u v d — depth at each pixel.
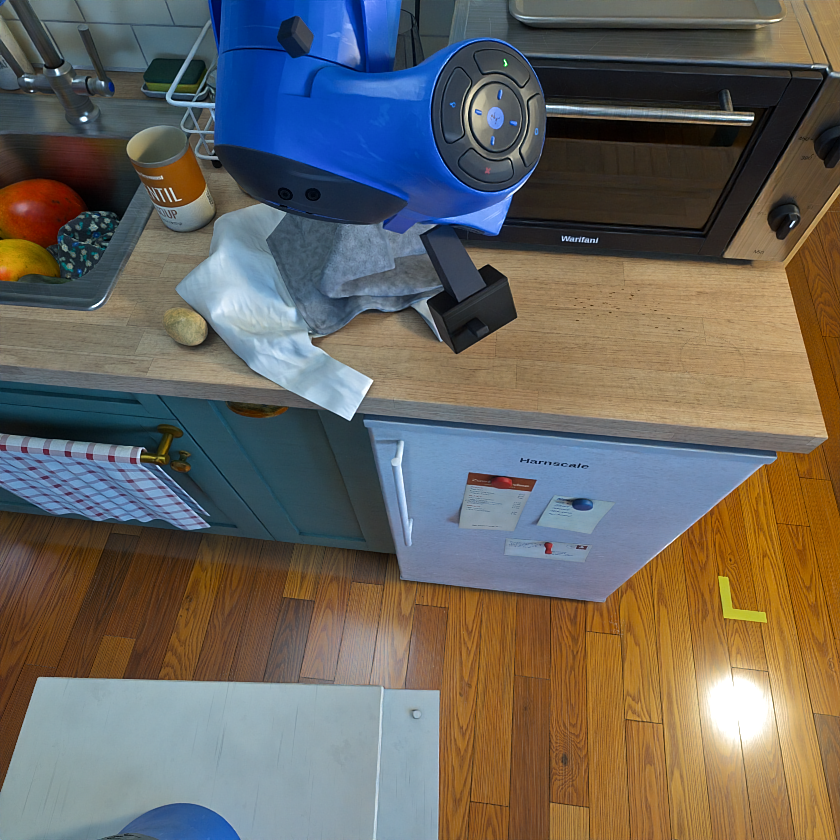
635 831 1.183
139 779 0.518
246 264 0.713
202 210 0.785
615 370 0.669
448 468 0.805
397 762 1.243
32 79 0.884
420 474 0.835
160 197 0.748
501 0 0.602
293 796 0.509
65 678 0.561
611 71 0.545
